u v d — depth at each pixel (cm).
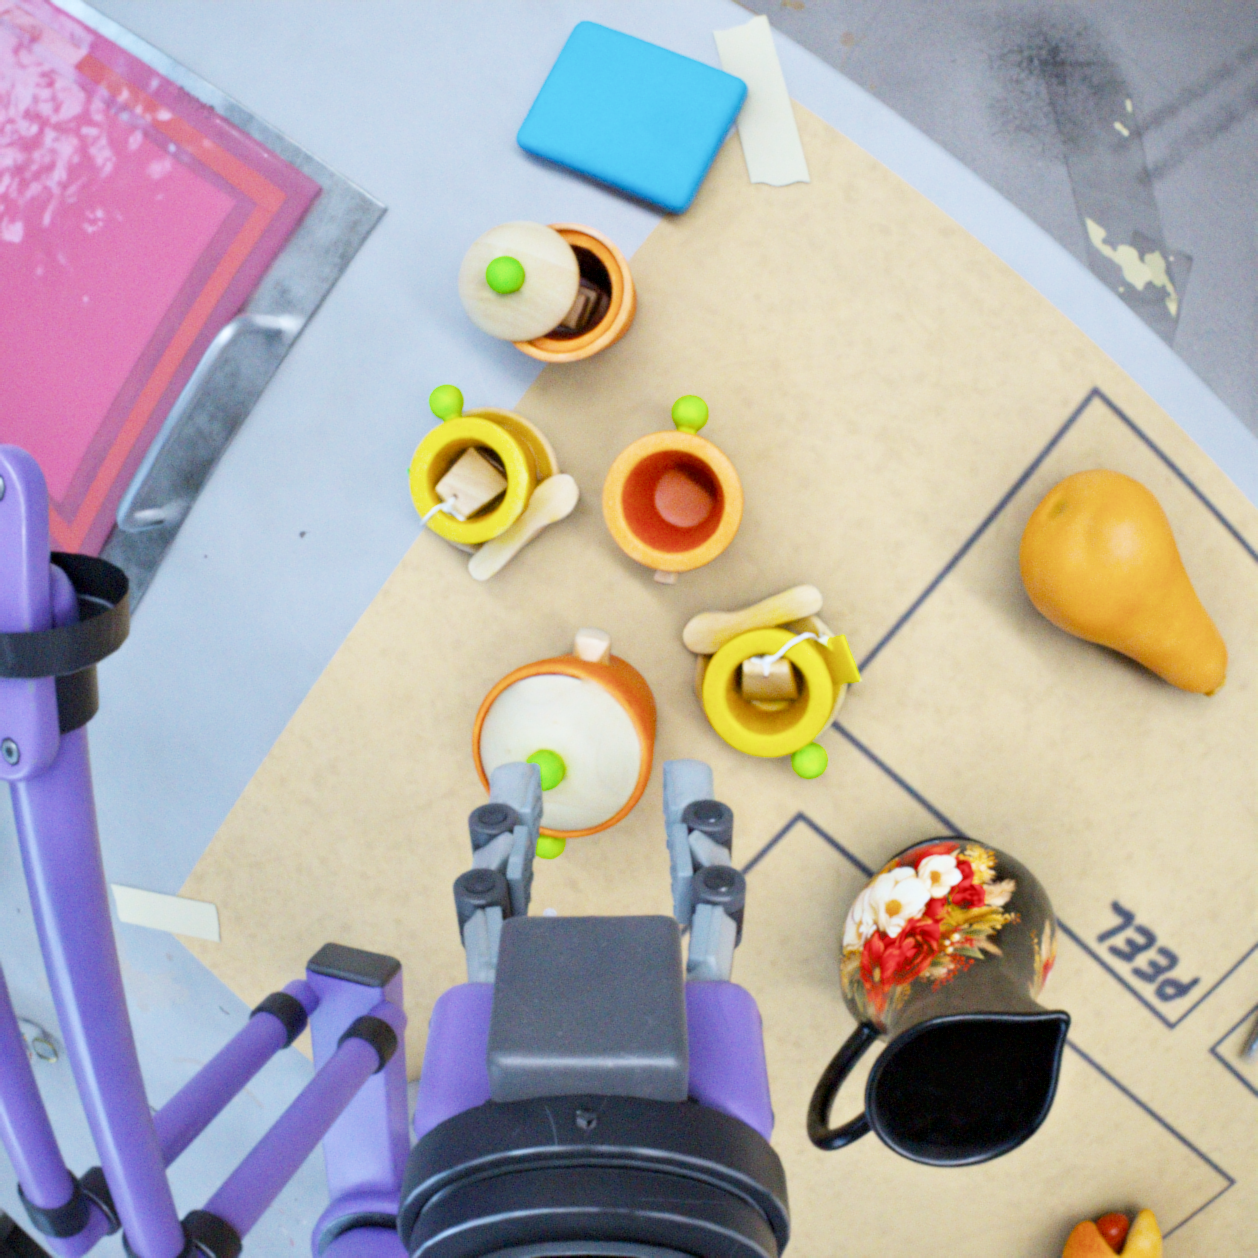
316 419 48.6
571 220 43.9
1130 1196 46.7
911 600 43.8
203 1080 36.1
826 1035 48.8
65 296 49.9
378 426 47.9
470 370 46.4
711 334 43.5
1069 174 114.7
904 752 45.2
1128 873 43.7
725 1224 14.1
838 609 44.6
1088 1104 46.3
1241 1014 43.4
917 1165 49.2
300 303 47.2
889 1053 32.2
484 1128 15.2
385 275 46.4
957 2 112.8
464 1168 14.8
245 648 52.0
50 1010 62.3
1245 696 40.8
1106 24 108.2
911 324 41.5
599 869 49.7
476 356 46.2
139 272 48.5
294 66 45.2
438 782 50.7
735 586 45.5
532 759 39.1
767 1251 14.5
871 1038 41.6
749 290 42.8
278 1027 41.1
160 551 51.7
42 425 51.7
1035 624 42.7
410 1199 15.4
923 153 39.8
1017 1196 48.2
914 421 42.3
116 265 48.7
